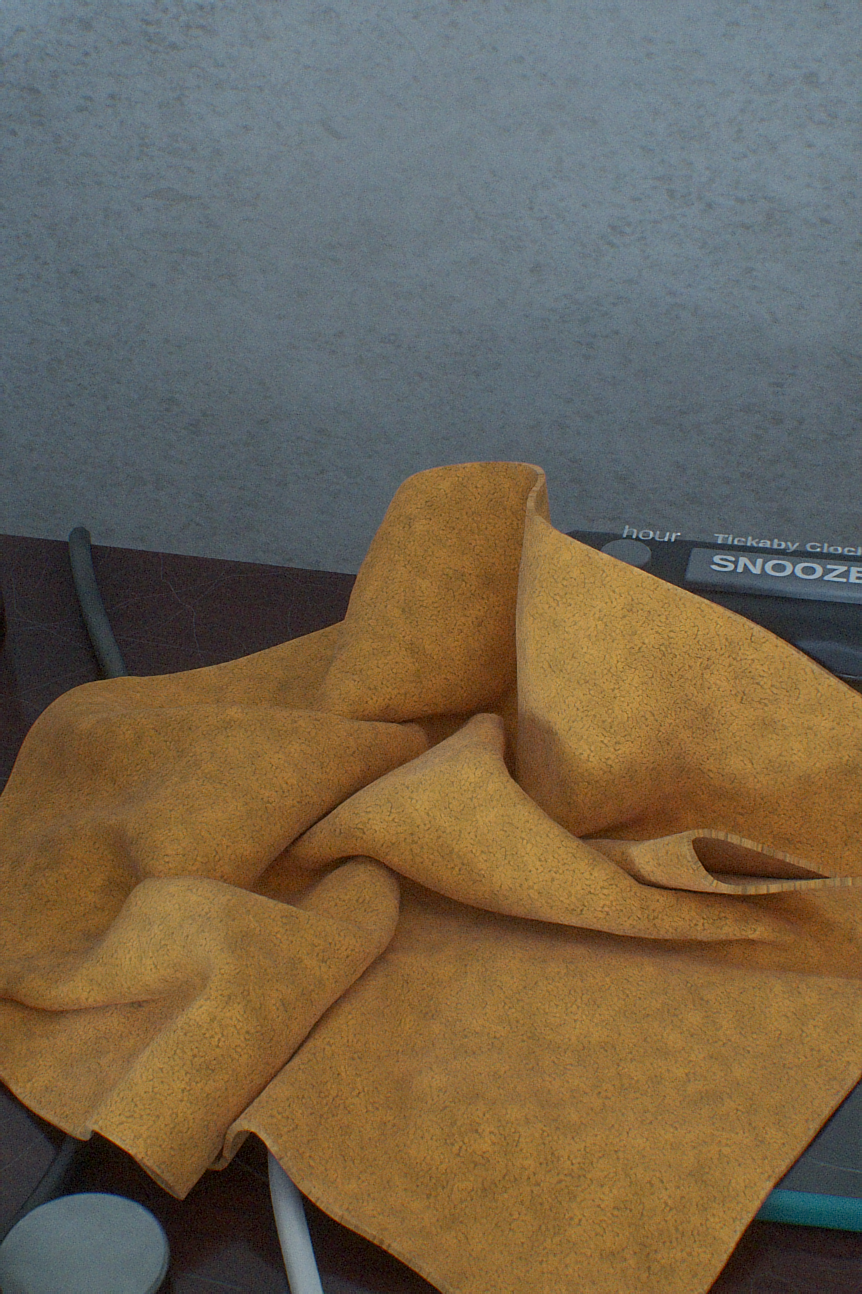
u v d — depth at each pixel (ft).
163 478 2.949
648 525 2.814
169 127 2.675
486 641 2.254
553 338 2.705
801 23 2.431
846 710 2.066
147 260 2.779
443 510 2.288
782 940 2.026
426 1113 1.852
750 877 2.057
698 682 2.072
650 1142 1.825
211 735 2.104
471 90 2.561
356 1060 1.895
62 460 2.972
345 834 2.052
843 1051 1.898
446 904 2.102
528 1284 1.760
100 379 2.889
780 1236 1.798
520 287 2.679
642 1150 1.818
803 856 2.104
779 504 2.754
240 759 2.083
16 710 2.372
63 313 2.849
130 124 2.685
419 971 1.984
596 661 2.066
